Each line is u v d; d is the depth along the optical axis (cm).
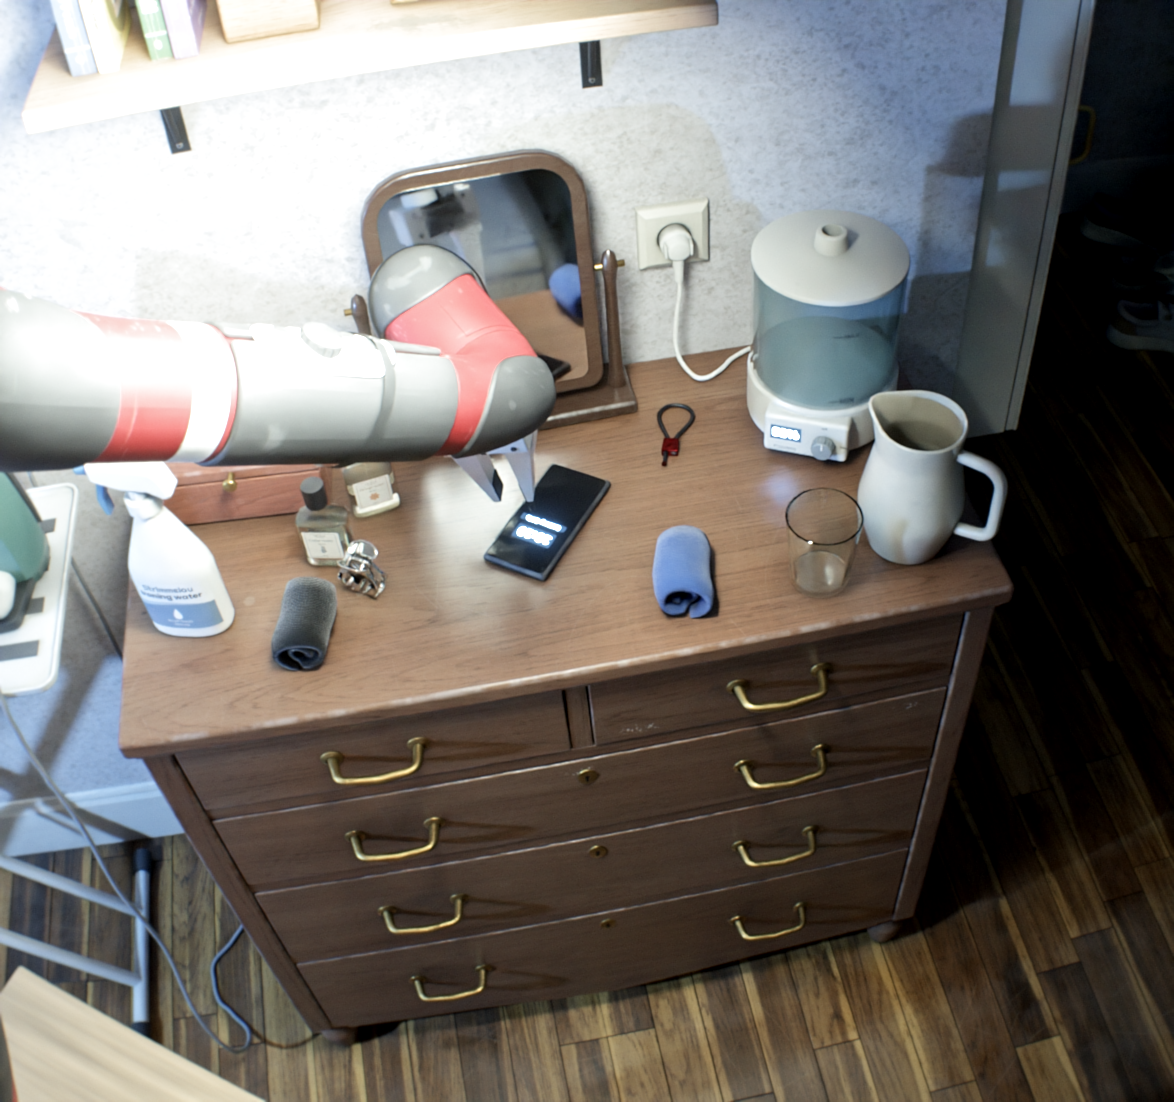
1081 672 230.5
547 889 159.4
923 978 191.0
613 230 149.7
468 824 145.4
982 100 147.2
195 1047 184.5
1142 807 210.1
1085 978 189.3
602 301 156.3
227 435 80.3
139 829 208.8
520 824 147.5
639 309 158.3
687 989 191.5
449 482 146.4
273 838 140.1
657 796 149.1
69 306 140.4
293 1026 187.5
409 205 132.1
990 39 141.7
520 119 137.4
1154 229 314.2
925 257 161.7
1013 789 214.1
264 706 125.3
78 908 201.1
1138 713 223.5
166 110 124.6
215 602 128.7
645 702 135.8
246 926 152.2
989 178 156.5
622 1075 181.9
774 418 143.4
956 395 181.2
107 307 141.7
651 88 138.0
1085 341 295.1
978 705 226.5
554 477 145.0
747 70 138.8
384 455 91.5
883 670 140.9
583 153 141.9
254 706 125.3
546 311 143.6
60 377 70.7
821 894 176.1
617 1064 183.1
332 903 152.2
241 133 131.2
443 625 132.1
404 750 133.3
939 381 177.1
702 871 164.1
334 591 131.8
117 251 137.2
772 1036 185.6
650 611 132.7
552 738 136.9
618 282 154.9
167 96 107.0
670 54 135.6
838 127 146.1
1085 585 244.6
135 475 116.6
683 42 135.0
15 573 134.3
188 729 123.4
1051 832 207.8
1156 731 220.6
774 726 144.0
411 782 137.9
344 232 142.2
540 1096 179.8
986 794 213.7
